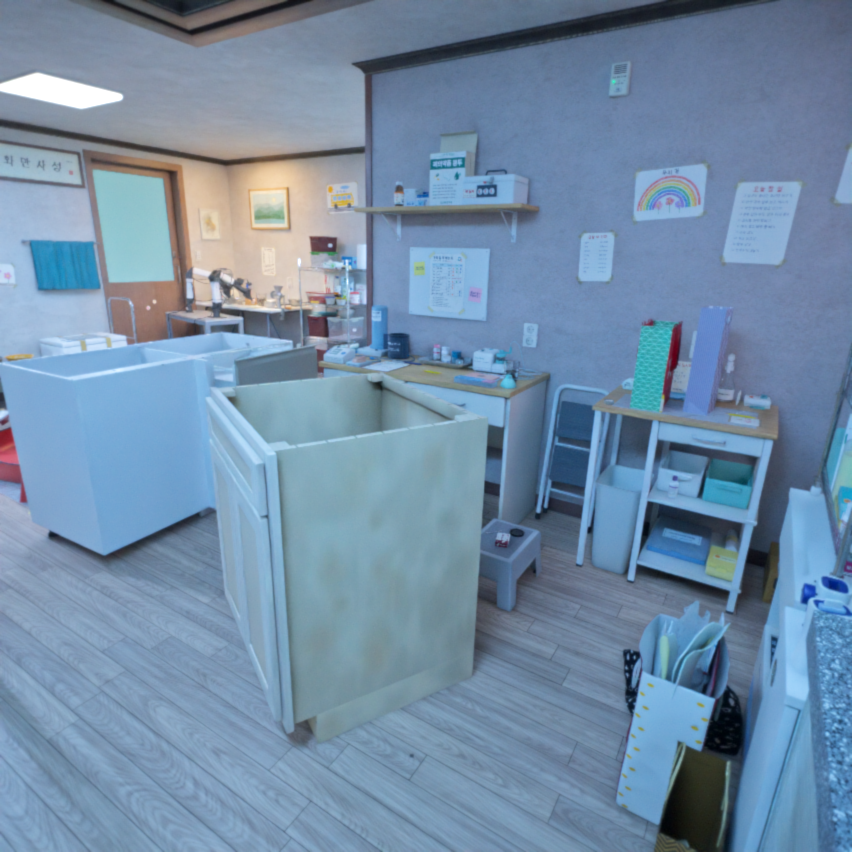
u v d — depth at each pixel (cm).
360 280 552.2
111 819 129.3
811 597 87.4
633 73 222.3
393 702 160.7
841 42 187.4
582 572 235.0
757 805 86.1
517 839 127.0
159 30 242.7
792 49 194.6
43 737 150.4
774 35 196.2
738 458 236.7
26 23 241.8
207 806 132.9
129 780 138.9
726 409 214.8
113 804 132.8
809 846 60.1
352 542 137.5
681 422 200.9
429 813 132.4
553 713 162.2
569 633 196.8
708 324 198.2
